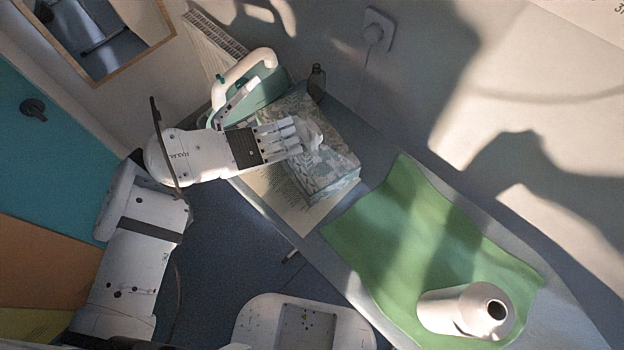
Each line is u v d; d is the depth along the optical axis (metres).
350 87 0.912
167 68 1.544
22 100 0.686
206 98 1.878
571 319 0.655
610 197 0.569
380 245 0.718
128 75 1.417
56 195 0.905
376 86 0.826
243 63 0.778
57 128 0.782
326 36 0.835
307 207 0.757
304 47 0.943
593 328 0.648
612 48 0.424
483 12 0.511
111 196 0.383
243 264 1.571
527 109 0.569
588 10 0.410
